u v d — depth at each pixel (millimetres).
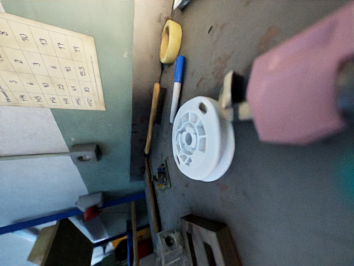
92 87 335
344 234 59
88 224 963
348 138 58
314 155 68
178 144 210
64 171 505
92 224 992
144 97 377
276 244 86
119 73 337
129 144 533
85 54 285
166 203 319
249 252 105
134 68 314
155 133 425
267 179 91
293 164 77
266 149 91
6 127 328
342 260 60
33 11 222
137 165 607
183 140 185
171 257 185
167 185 294
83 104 356
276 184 86
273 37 86
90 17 250
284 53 68
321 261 66
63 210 700
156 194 423
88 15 248
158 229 359
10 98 290
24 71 268
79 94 336
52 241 578
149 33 277
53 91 310
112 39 285
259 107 76
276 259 86
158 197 397
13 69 260
